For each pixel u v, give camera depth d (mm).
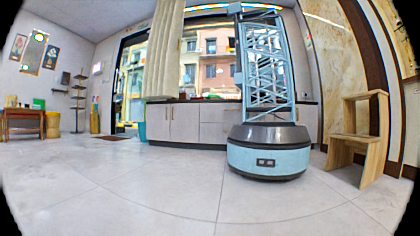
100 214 281
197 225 341
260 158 608
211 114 1428
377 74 298
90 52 2489
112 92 2381
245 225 331
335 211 249
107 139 1730
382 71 241
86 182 442
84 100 2550
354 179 371
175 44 1430
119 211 336
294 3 1550
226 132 1397
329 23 700
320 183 486
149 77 1402
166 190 558
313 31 1028
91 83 2580
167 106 1524
